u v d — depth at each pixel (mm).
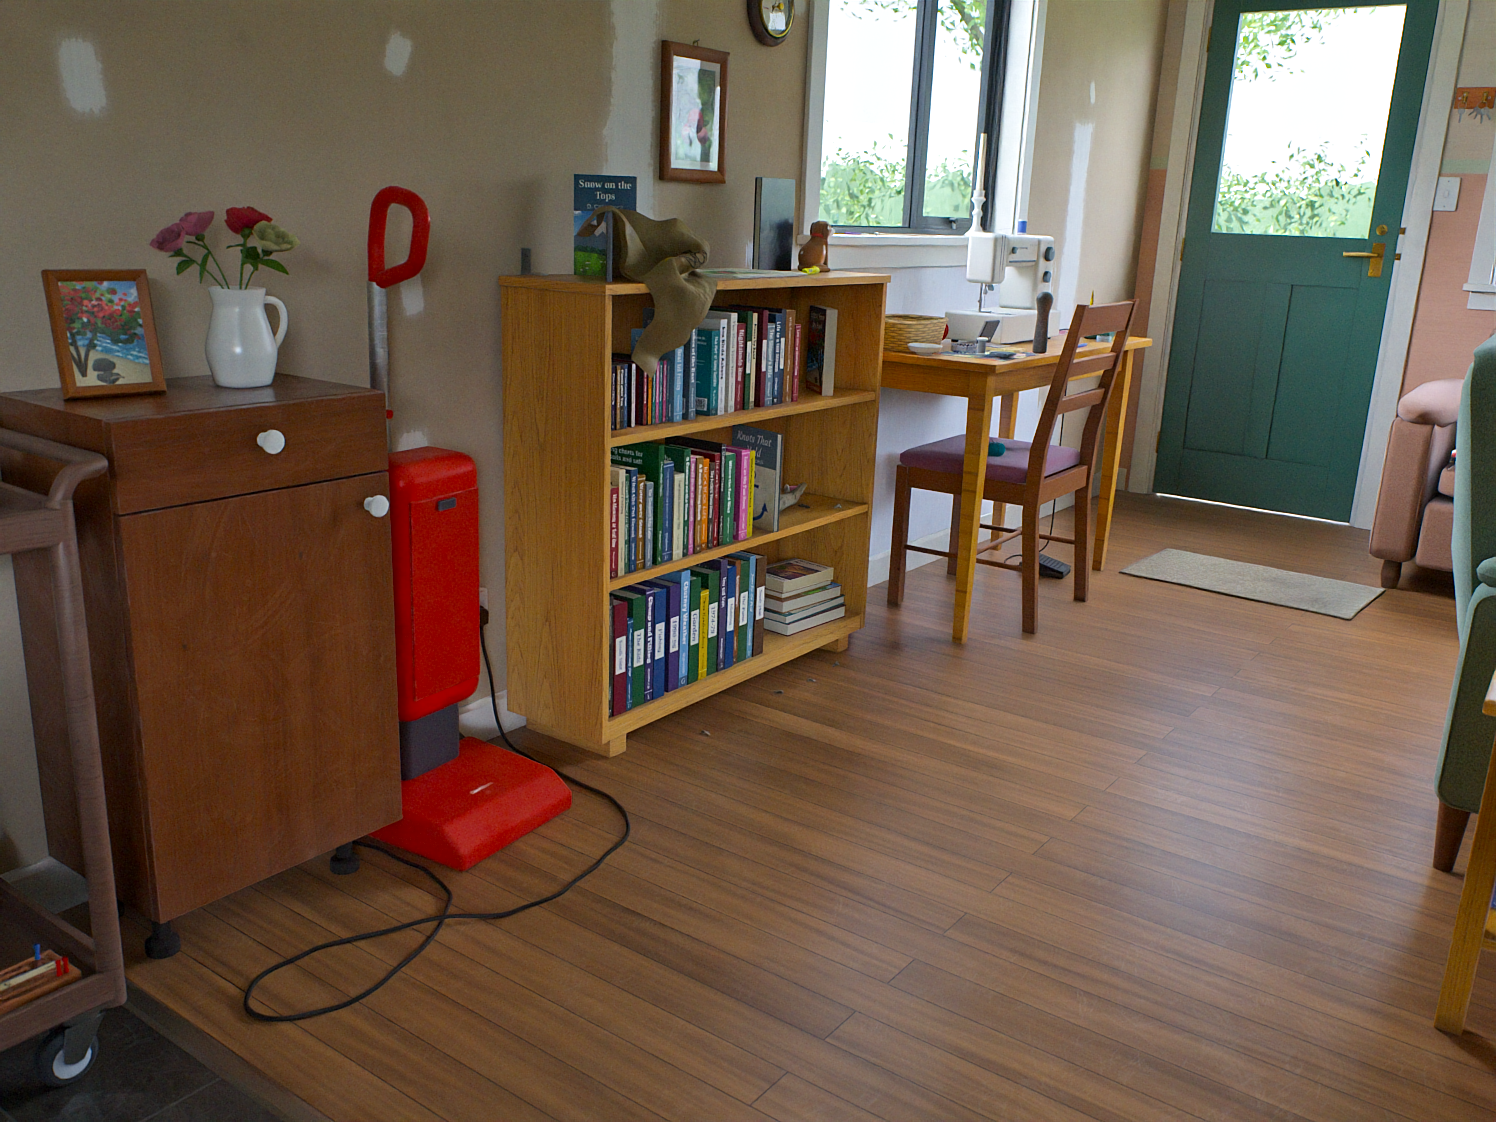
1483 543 2152
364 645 1958
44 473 1700
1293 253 4825
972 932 2013
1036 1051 1731
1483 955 2004
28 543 1398
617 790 2453
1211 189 4952
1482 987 1918
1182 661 3301
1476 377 2111
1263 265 4896
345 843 2004
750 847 2254
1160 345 5170
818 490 3291
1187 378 5150
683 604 2689
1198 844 2328
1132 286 5170
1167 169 5017
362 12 2109
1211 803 2495
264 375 1883
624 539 2492
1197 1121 1607
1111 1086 1666
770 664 2984
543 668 2591
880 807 2425
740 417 2700
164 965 1847
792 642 3054
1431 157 4482
